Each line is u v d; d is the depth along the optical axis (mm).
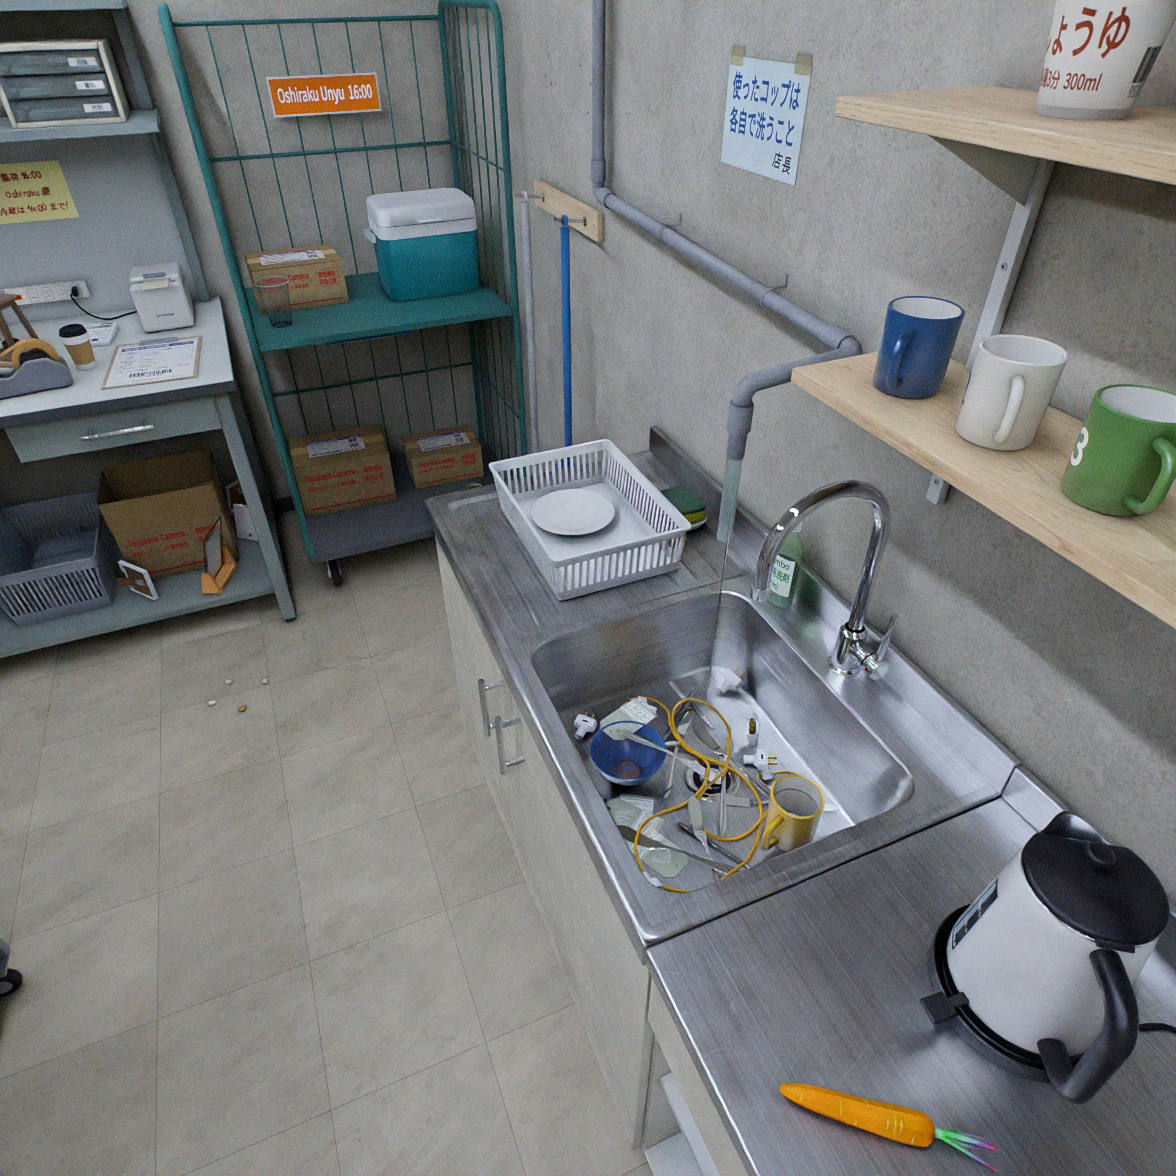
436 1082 1494
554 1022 1578
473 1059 1526
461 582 1457
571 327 2117
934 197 930
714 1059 794
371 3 2300
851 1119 731
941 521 1046
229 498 2813
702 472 1607
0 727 2217
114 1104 1470
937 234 939
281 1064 1522
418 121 2518
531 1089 1484
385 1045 1547
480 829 1937
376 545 2638
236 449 2180
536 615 1355
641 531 1546
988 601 1004
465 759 2111
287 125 2389
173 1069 1516
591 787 1059
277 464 2985
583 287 1974
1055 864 718
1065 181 781
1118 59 595
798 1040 807
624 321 1801
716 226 1364
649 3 1387
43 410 1900
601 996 1242
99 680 2362
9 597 2378
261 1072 1511
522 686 1208
